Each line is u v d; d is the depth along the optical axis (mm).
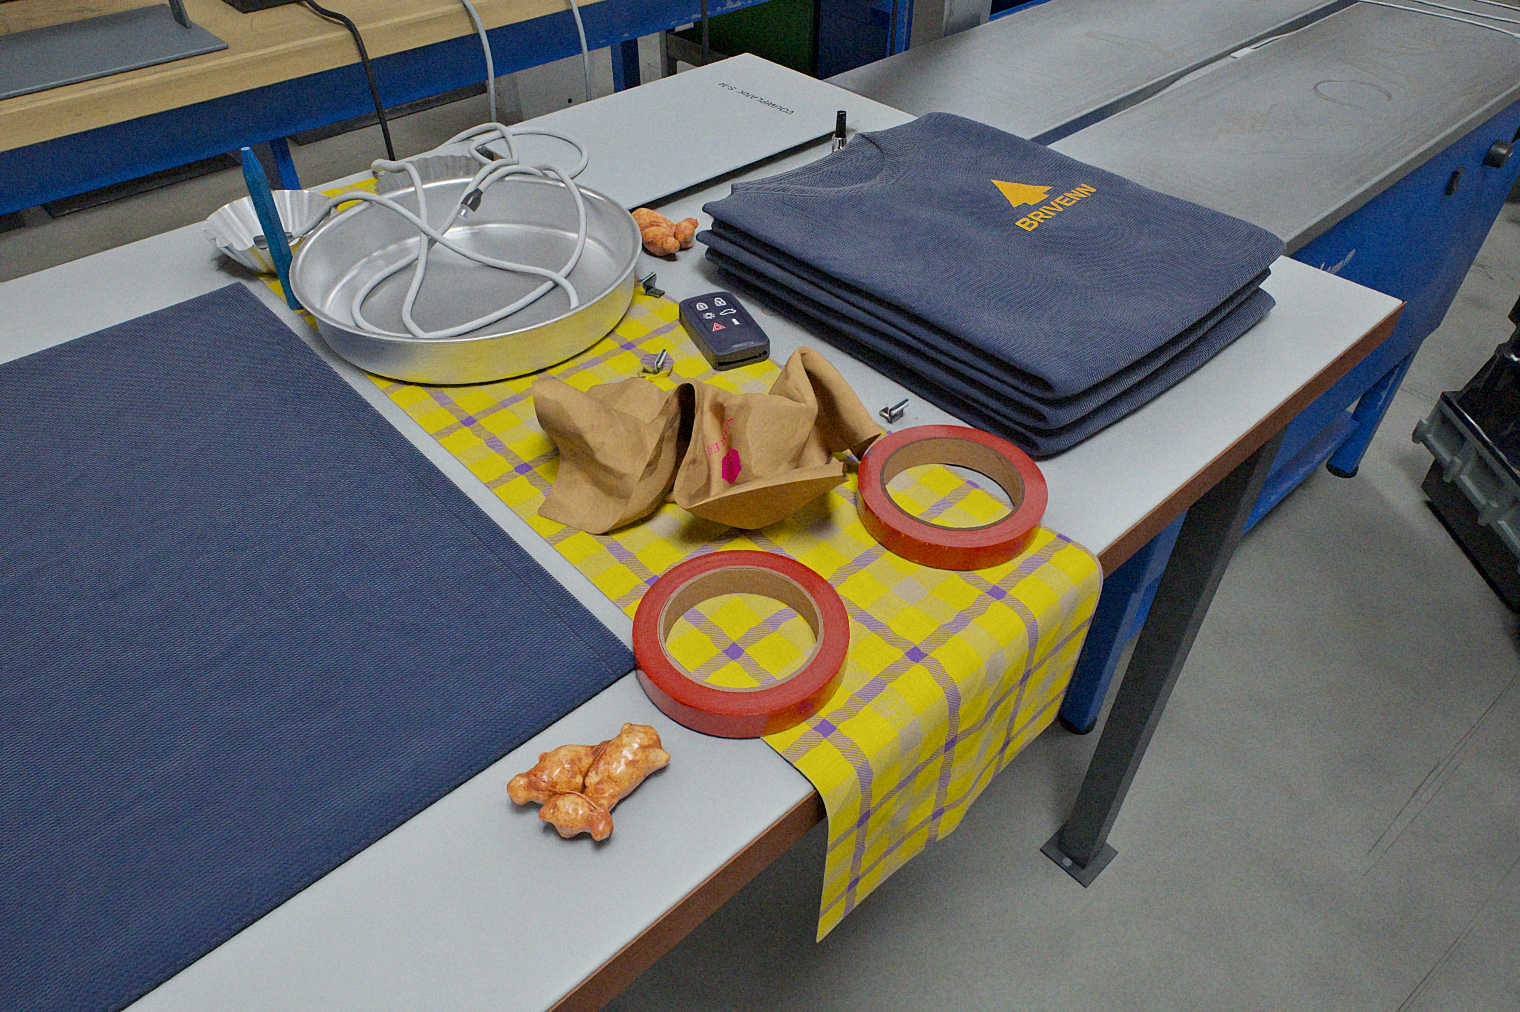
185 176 2746
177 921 406
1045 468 621
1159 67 1241
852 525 581
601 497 583
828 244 715
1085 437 632
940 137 857
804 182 810
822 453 625
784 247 707
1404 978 1187
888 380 689
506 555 558
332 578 546
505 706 484
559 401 561
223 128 918
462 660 505
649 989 1177
